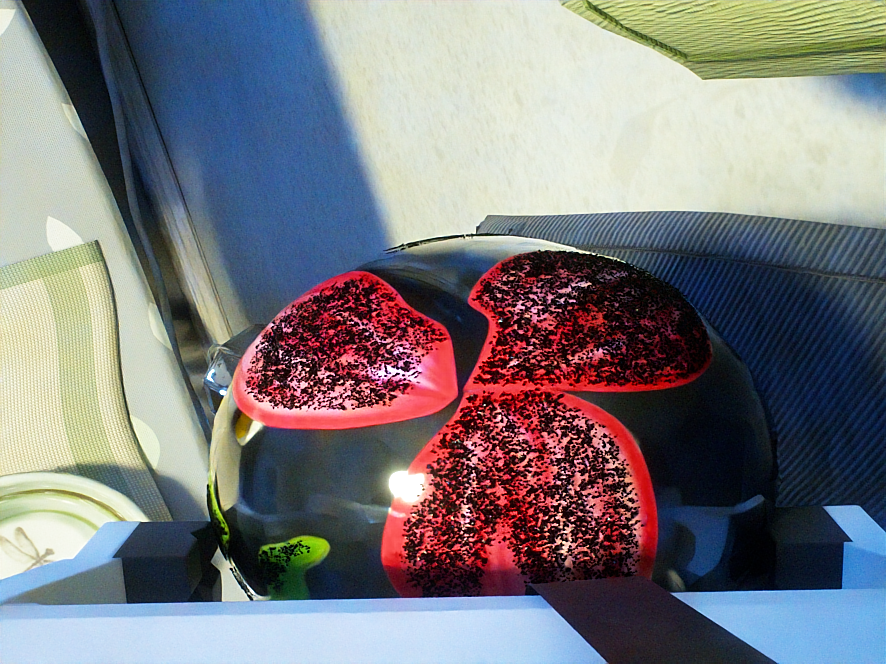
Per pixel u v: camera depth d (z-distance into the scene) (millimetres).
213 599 170
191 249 1261
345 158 715
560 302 150
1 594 142
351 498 143
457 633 112
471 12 497
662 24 202
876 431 206
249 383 158
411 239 663
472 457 139
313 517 146
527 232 303
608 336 148
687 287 247
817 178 341
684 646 97
